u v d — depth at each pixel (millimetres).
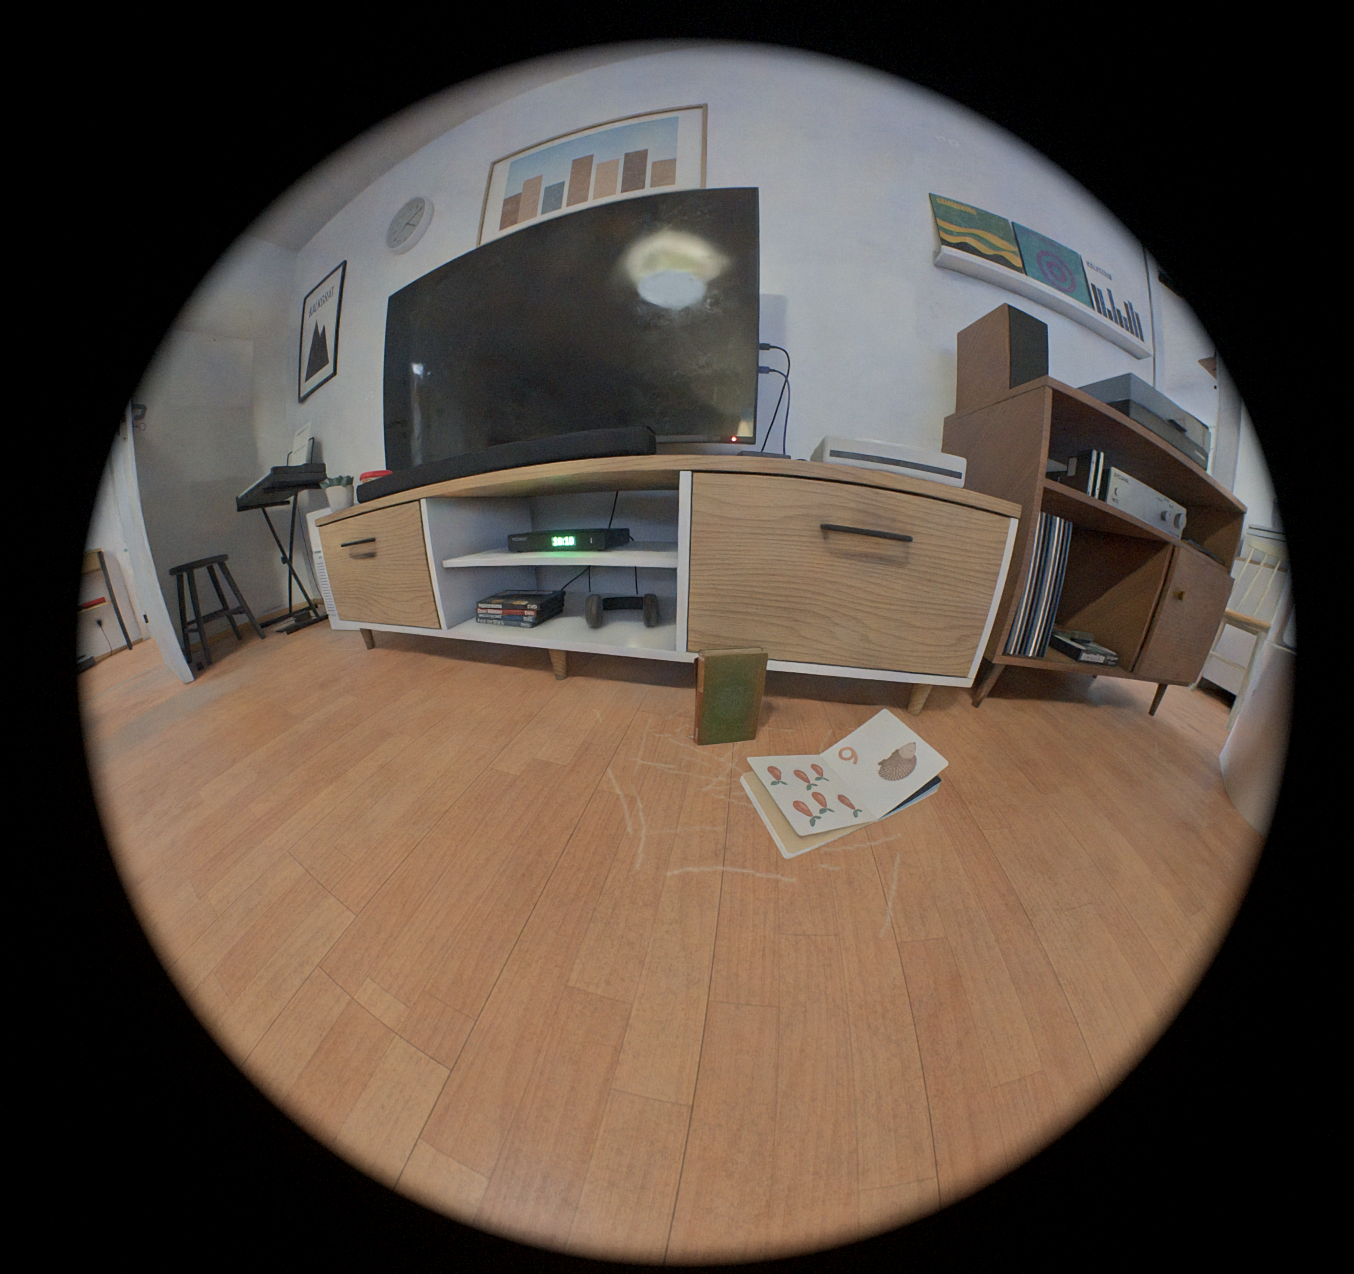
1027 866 265
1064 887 220
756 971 224
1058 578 457
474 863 304
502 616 711
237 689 523
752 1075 141
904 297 575
